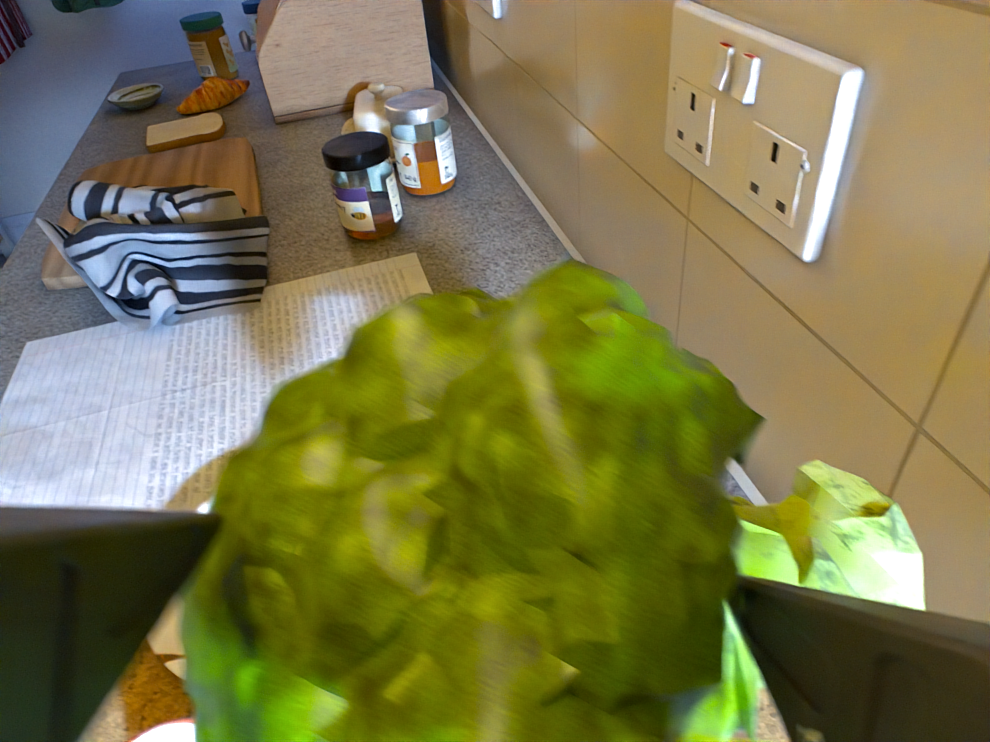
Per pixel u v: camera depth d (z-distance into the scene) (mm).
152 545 84
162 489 483
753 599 103
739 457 109
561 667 86
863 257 284
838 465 337
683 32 362
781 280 346
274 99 1042
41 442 534
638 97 455
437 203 796
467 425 99
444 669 89
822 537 172
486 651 87
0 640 57
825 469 185
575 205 641
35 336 656
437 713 86
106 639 76
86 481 496
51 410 564
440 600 94
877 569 174
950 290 245
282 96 1042
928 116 236
